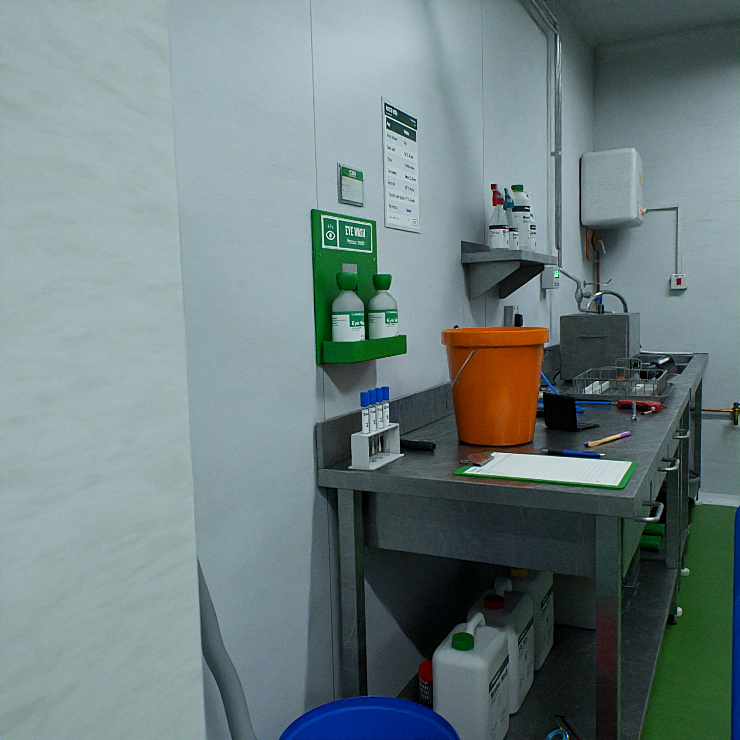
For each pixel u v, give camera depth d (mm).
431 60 2111
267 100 1388
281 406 1449
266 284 1395
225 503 1295
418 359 2067
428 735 1361
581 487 1350
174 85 1160
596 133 4409
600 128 4396
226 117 1278
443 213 2220
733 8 3832
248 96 1334
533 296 3210
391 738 1404
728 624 2729
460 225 2356
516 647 1771
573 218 3945
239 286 1320
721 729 2078
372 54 1776
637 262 4376
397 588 1966
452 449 1724
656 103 4246
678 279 4248
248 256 1343
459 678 1575
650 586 2546
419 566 2101
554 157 3518
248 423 1352
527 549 1463
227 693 1104
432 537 1554
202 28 1218
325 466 1567
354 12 1690
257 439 1378
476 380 1719
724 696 2246
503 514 1478
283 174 1440
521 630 1802
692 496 3885
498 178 2715
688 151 4196
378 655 1868
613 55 4325
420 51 2039
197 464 1226
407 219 1972
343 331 1557
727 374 4218
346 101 1664
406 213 1966
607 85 4355
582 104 4102
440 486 1440
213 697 1276
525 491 1364
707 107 4132
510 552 1479
